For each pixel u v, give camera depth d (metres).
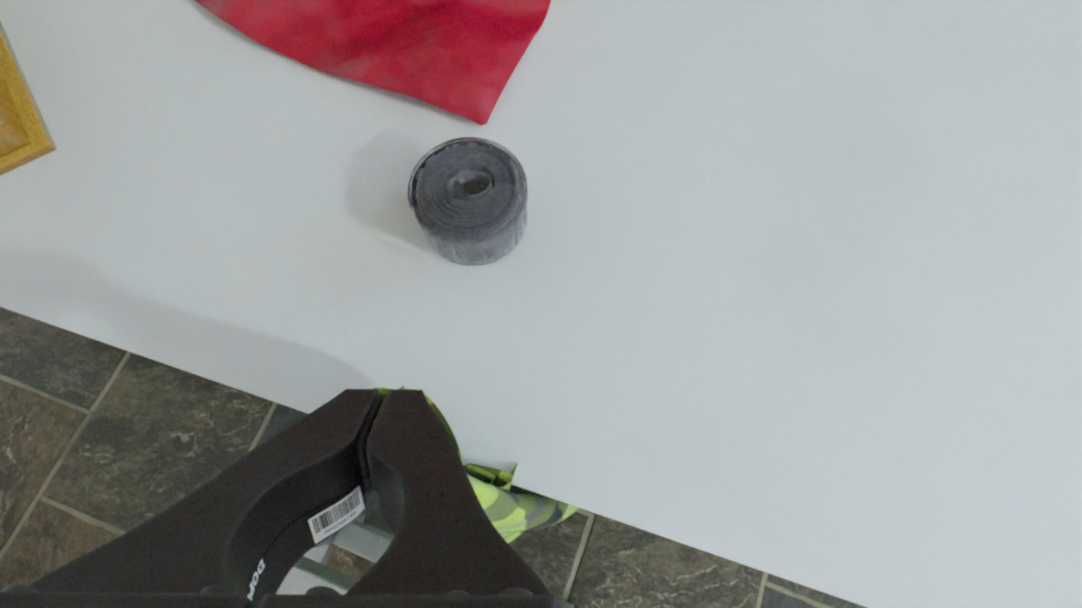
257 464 0.116
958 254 0.317
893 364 0.296
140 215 0.318
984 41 0.366
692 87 0.352
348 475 0.125
